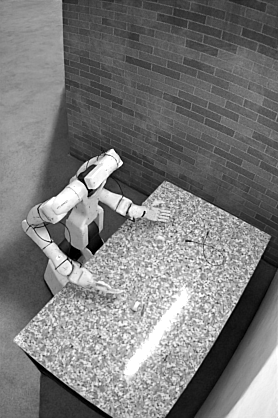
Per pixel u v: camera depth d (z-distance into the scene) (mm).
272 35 1729
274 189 2446
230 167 2580
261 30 1749
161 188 2460
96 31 2463
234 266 2055
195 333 1753
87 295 1867
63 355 1622
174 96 2470
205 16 1898
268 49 1806
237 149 2436
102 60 2633
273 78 1914
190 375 1594
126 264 2021
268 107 2068
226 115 2309
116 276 1963
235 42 1906
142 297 1883
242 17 1762
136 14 2166
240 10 1737
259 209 2654
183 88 2377
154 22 2136
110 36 2425
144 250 2097
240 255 2113
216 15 1851
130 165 3268
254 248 2156
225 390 1657
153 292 1909
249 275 2016
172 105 2536
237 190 2677
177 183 3043
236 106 2214
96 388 1521
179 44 2150
